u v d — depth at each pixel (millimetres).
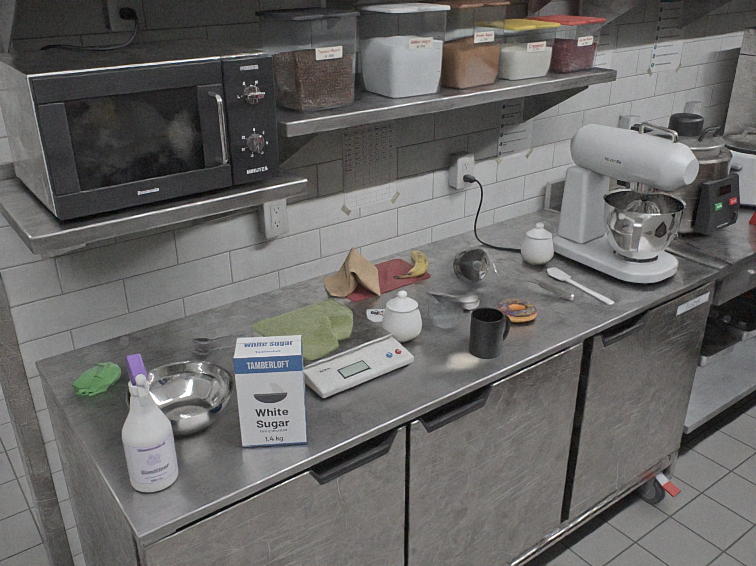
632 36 2755
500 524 1946
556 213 2711
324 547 1538
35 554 2378
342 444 1457
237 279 2059
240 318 1946
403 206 2346
